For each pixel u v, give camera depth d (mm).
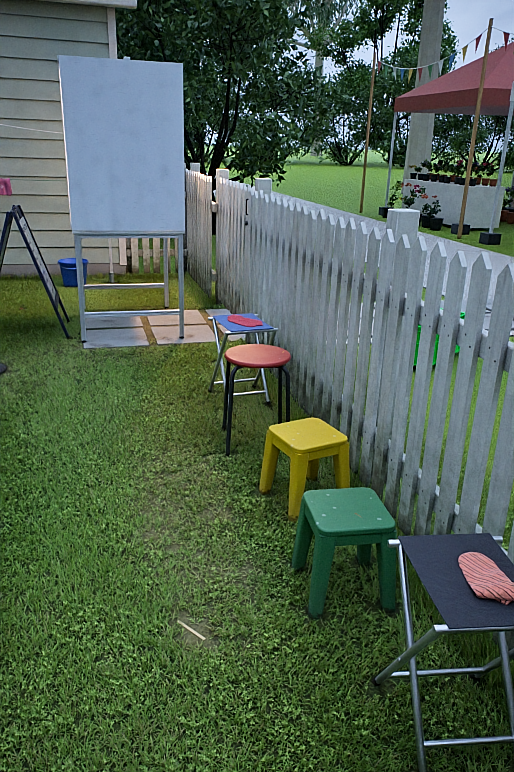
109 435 3154
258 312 4163
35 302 5616
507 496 1762
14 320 5002
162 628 1934
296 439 2484
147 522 2462
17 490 2629
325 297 2967
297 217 3285
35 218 6319
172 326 5032
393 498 2415
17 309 5349
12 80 5884
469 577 1472
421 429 2195
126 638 1863
